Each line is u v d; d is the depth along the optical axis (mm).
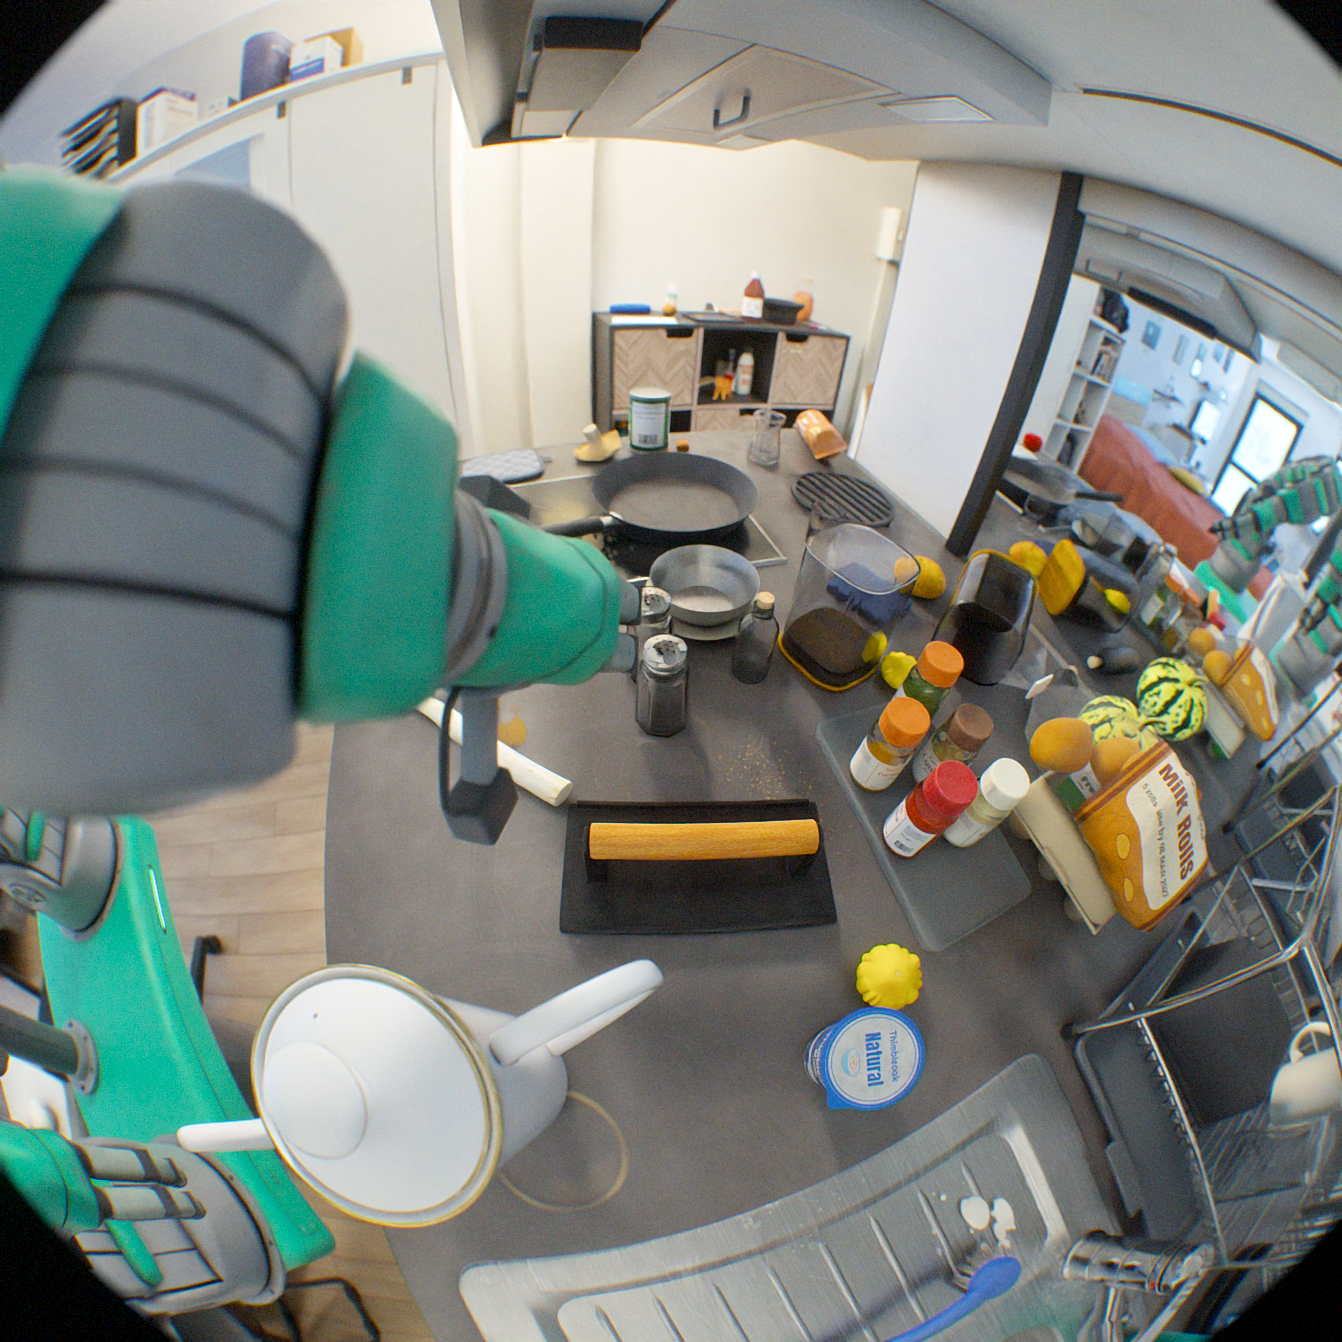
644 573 608
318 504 63
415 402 78
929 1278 117
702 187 1382
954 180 464
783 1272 141
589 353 1705
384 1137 81
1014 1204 151
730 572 585
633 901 339
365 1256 331
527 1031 131
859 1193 182
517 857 358
